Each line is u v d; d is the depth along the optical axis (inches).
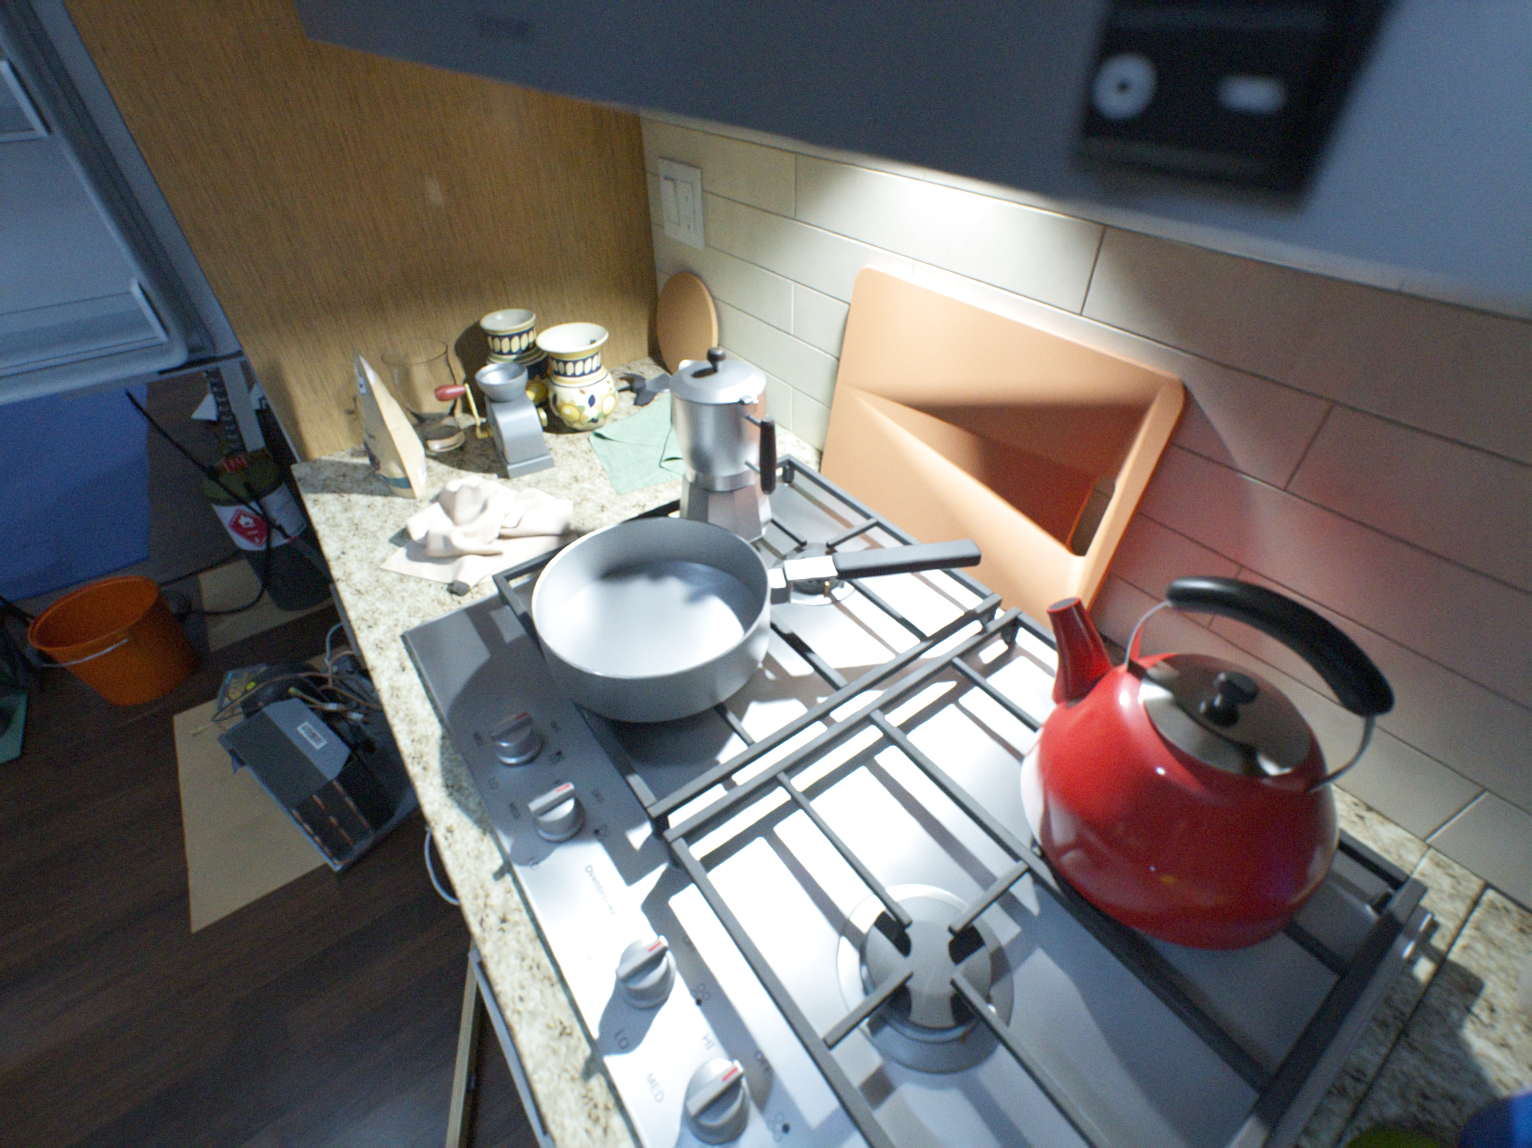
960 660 25.94
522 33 8.67
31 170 44.41
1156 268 21.78
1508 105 2.54
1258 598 15.64
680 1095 17.20
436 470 40.02
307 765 55.99
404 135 36.05
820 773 24.19
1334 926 19.90
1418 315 17.25
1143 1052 17.68
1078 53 3.63
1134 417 23.63
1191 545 24.38
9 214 44.82
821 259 34.21
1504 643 18.37
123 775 66.52
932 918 19.41
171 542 94.66
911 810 23.03
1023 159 4.09
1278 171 3.15
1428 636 19.67
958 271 27.93
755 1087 17.30
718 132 36.82
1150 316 22.50
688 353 46.24
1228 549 23.35
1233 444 21.94
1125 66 3.22
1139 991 18.74
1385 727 21.51
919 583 31.57
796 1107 16.97
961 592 31.06
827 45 4.93
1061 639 20.55
